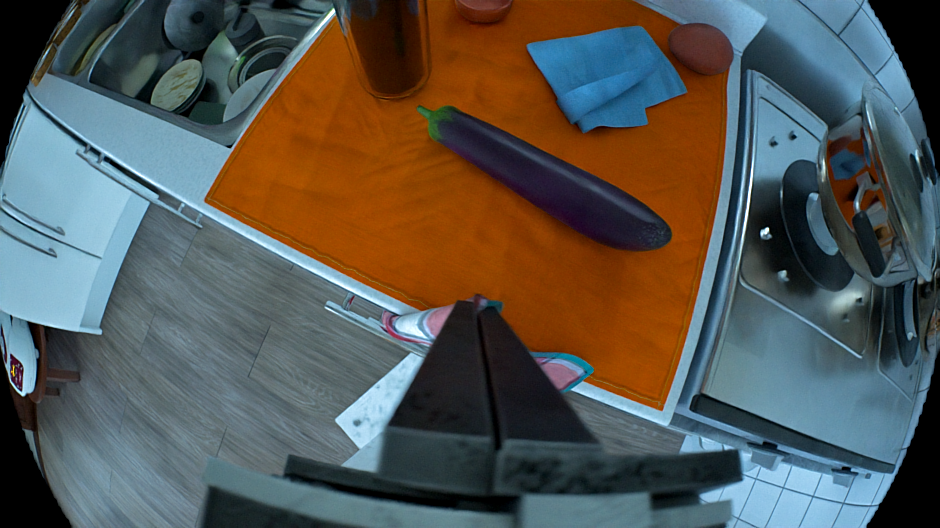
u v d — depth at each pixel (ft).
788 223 1.030
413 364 3.601
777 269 0.997
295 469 0.234
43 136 1.796
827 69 1.268
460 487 0.188
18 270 1.831
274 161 1.068
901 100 0.944
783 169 1.083
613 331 0.981
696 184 1.088
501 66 1.161
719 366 0.928
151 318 3.630
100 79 1.309
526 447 0.206
